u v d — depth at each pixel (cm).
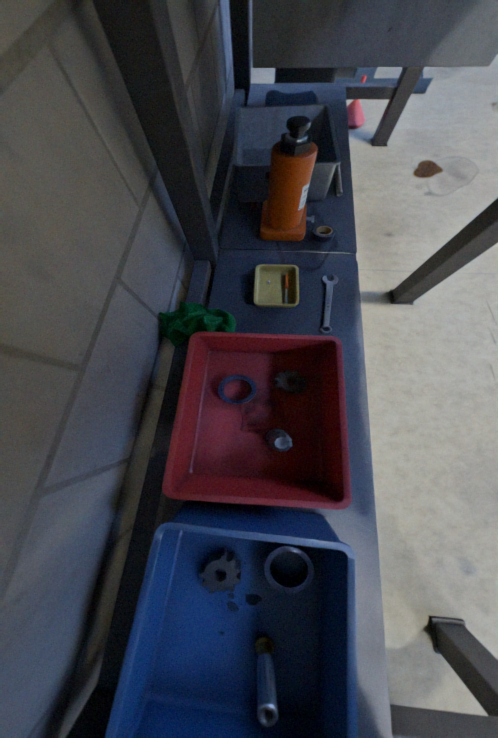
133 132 36.7
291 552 38.8
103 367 34.8
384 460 61.8
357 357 50.7
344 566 30.5
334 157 58.8
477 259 83.8
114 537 42.4
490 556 54.2
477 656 43.0
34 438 24.9
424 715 34.6
